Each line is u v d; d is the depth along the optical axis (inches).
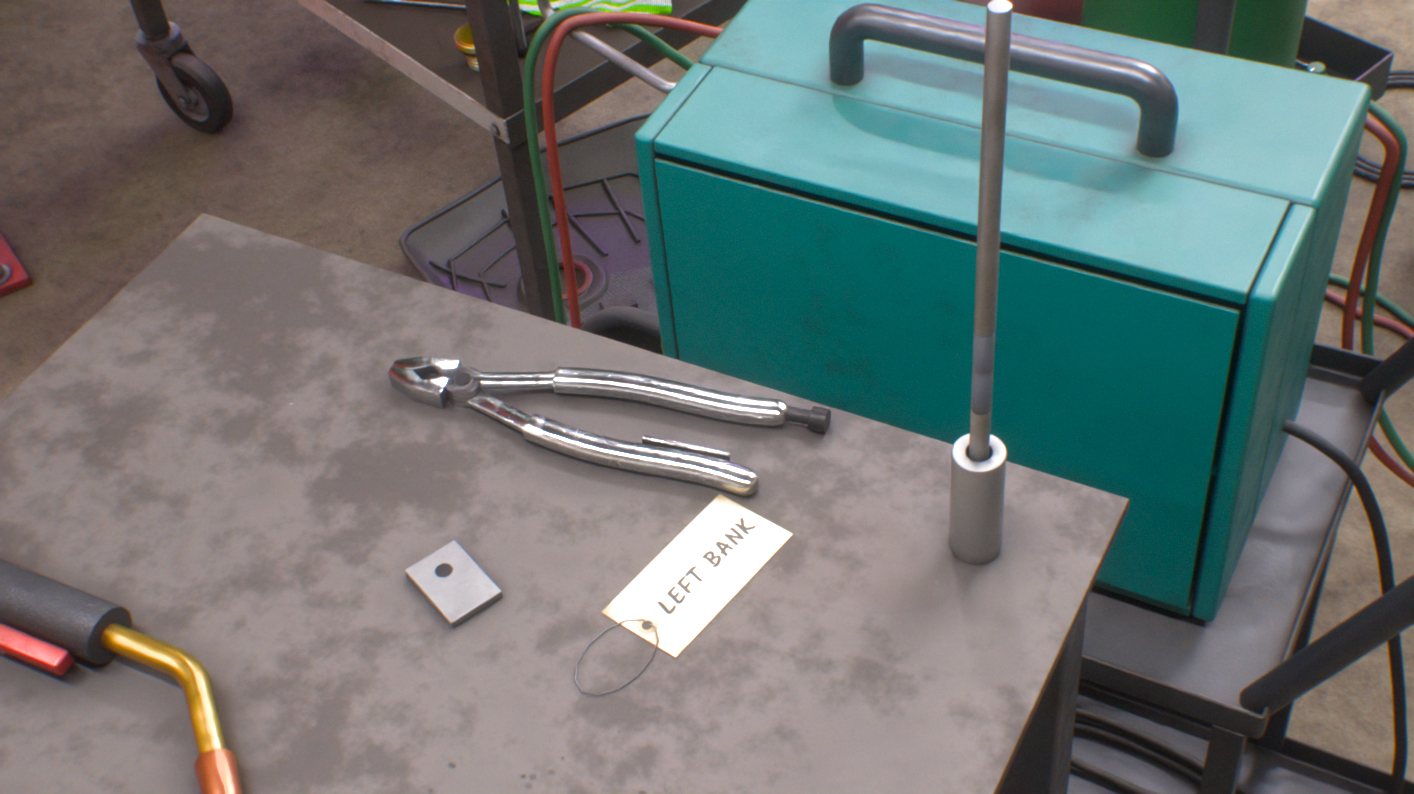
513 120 75.77
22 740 34.73
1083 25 61.22
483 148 104.53
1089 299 41.39
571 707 34.29
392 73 110.24
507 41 73.51
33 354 94.93
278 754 34.06
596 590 36.20
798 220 43.98
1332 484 50.96
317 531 37.81
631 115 105.74
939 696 33.89
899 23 43.73
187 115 106.85
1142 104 41.98
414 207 101.23
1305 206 41.27
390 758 33.81
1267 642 47.44
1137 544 46.32
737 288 46.70
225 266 43.91
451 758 33.71
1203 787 47.90
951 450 38.13
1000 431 45.79
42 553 37.94
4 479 39.49
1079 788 66.85
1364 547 80.22
